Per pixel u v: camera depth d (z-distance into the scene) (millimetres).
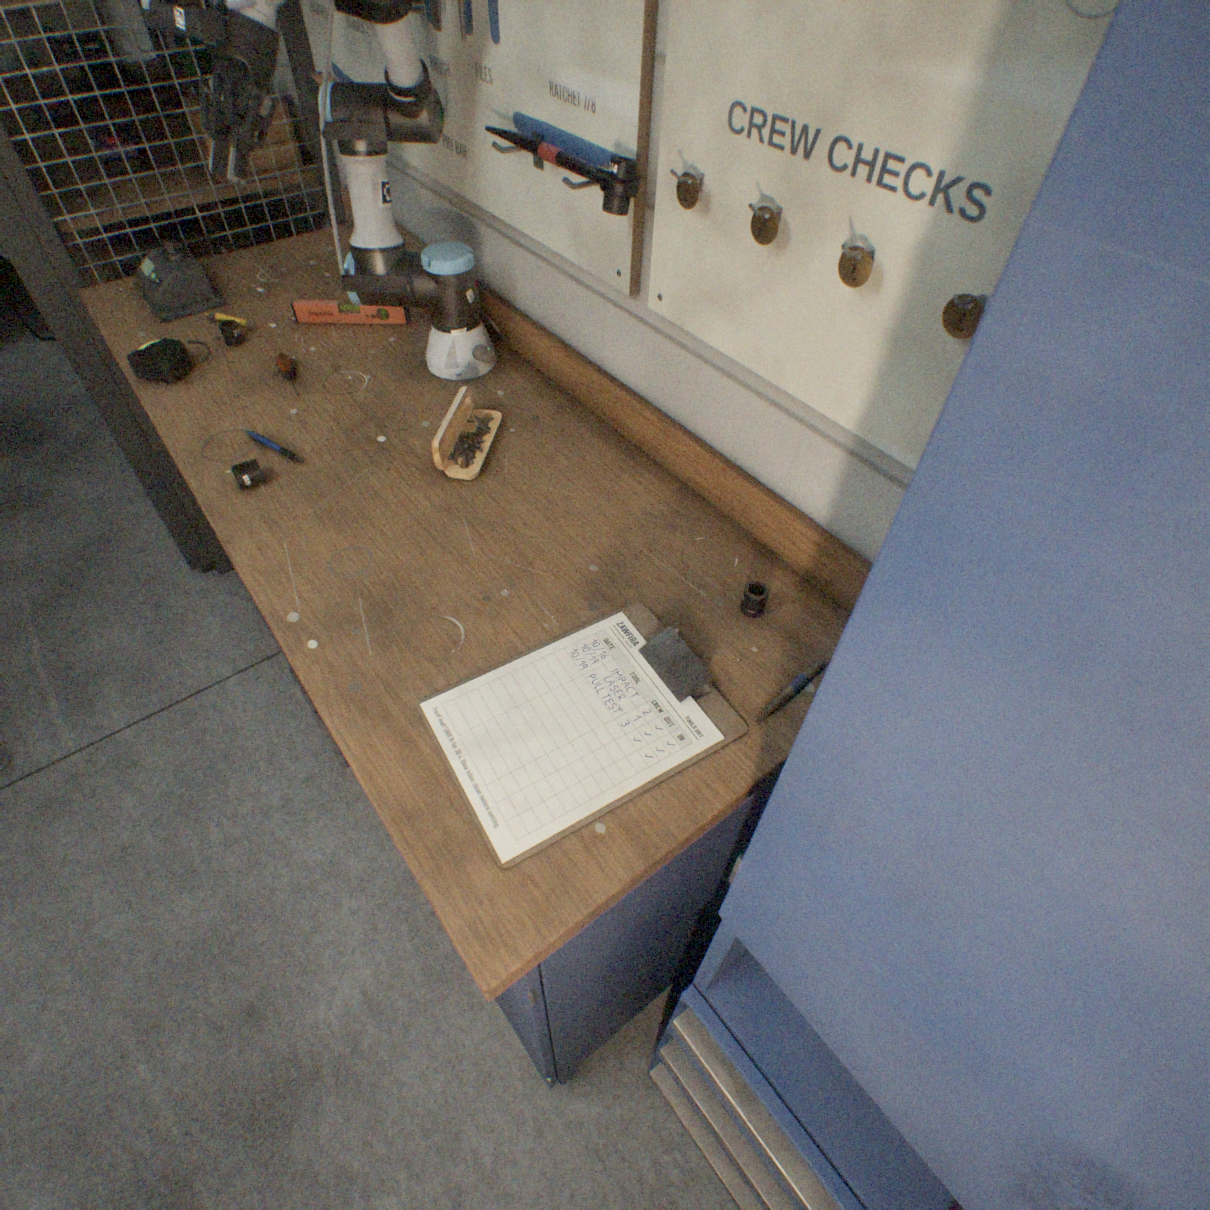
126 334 1390
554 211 1065
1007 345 214
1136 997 287
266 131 851
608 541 1023
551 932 670
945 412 241
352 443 1167
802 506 951
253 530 1026
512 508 1067
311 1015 1419
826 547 920
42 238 1457
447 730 807
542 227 1108
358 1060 1370
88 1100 1318
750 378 923
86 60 2128
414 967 1482
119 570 2218
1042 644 250
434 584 962
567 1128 1305
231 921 1535
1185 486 193
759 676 871
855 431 799
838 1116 765
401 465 1131
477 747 793
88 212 1490
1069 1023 326
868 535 880
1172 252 173
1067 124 179
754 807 852
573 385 1247
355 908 1558
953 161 591
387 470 1121
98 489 2473
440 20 1000
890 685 323
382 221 1151
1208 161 160
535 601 945
